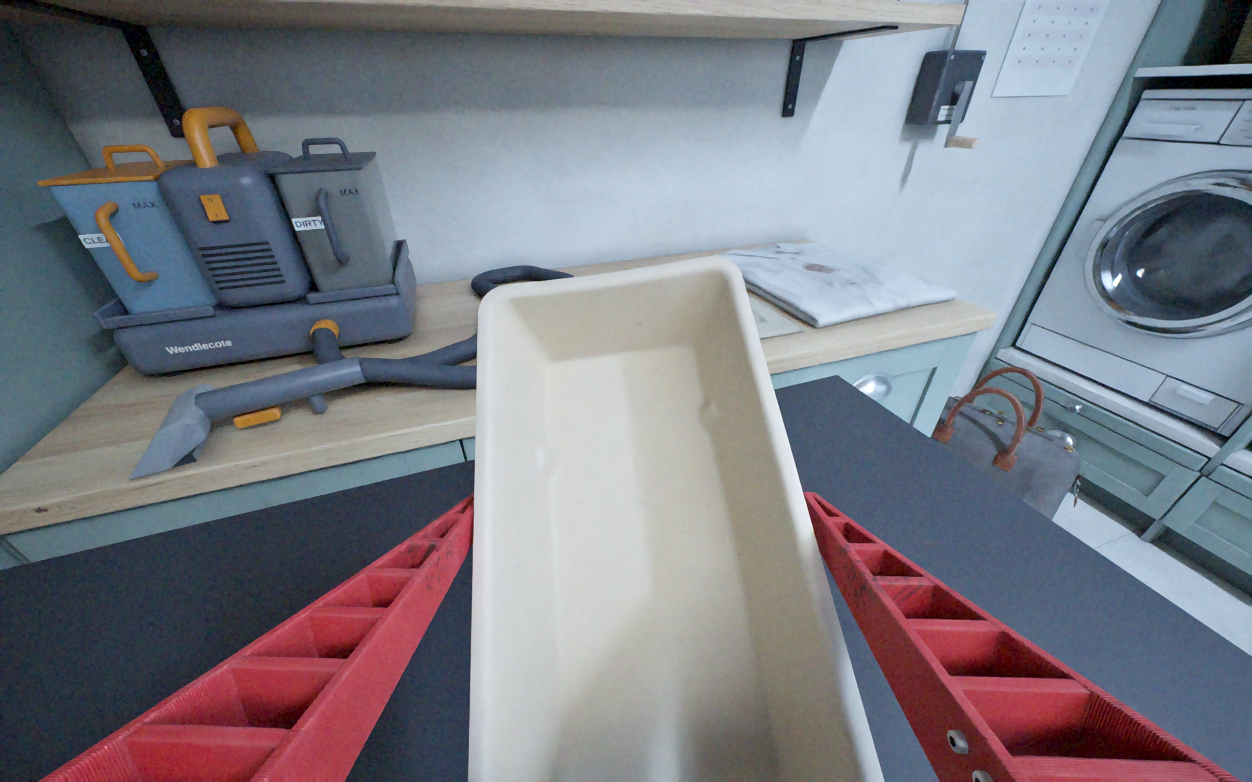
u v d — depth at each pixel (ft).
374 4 1.771
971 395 4.589
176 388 2.096
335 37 2.445
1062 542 1.409
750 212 3.781
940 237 4.621
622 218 3.455
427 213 3.012
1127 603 1.241
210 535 1.471
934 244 4.643
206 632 1.204
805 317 2.597
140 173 1.917
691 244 3.753
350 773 0.950
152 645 1.177
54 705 1.063
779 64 3.258
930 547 1.400
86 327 2.166
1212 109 3.970
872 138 3.800
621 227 3.488
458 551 0.426
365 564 1.373
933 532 1.447
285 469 1.732
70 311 2.097
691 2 2.105
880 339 2.462
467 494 1.609
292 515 1.538
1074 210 4.966
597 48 2.854
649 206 3.476
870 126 3.738
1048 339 5.458
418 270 3.172
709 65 3.112
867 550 0.382
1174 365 4.491
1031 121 4.250
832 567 0.406
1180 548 4.700
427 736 1.003
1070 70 4.087
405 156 2.814
